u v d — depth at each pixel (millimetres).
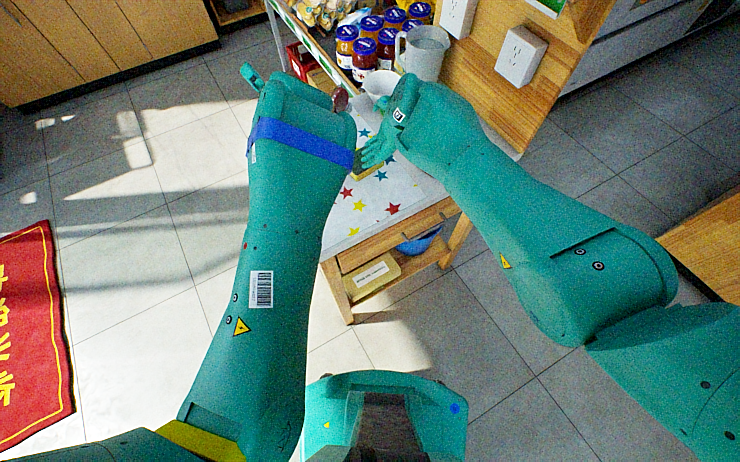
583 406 1241
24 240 1650
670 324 207
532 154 1823
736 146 1808
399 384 999
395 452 409
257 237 275
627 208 1643
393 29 1100
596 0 463
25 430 1248
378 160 639
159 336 1411
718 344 165
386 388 1015
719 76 2077
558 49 586
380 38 1079
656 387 183
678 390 172
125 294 1506
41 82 1965
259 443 245
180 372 1340
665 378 178
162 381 1326
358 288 1166
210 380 264
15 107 2041
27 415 1276
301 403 300
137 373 1343
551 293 243
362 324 1410
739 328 166
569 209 272
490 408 1247
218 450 232
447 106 376
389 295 1467
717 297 1383
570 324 236
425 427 895
